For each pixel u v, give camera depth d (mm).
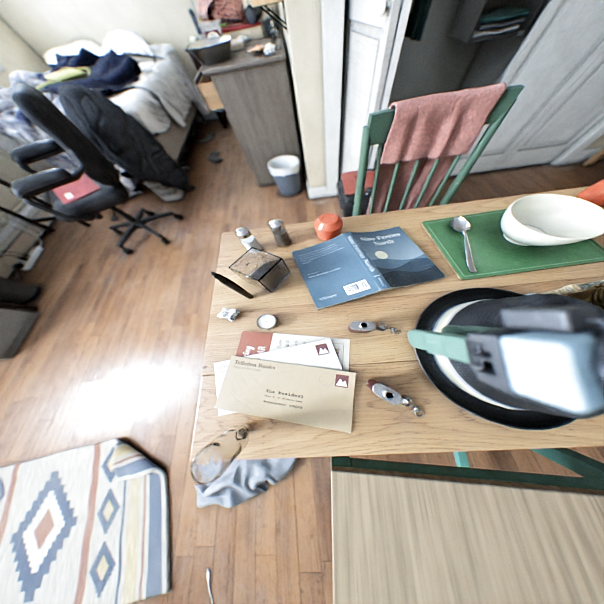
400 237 421
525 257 369
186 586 680
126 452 863
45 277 1530
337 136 1163
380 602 233
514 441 251
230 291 414
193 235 1574
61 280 1493
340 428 275
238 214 1639
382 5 575
